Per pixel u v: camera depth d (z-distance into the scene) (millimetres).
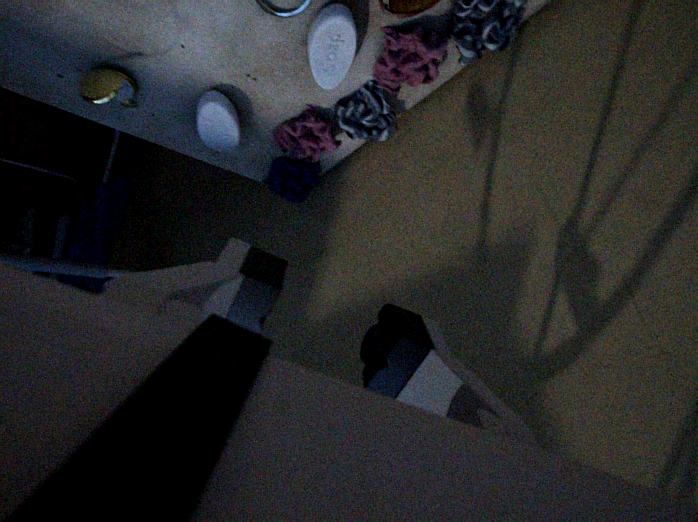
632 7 399
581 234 395
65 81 428
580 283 388
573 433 370
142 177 1413
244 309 80
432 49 432
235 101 496
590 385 367
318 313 644
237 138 513
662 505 59
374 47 460
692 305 328
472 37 453
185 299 63
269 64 455
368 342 101
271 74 468
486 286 454
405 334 87
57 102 450
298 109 529
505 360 425
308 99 515
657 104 369
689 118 351
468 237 481
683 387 323
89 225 628
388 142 602
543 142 437
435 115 548
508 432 70
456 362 86
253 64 451
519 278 430
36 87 428
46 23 369
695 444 312
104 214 596
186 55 425
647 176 365
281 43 433
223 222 927
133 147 1559
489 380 433
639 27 391
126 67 425
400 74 489
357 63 477
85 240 612
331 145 554
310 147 573
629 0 402
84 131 1490
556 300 400
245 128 543
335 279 630
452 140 521
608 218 381
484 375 438
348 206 639
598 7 422
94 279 570
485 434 54
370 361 95
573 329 385
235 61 443
